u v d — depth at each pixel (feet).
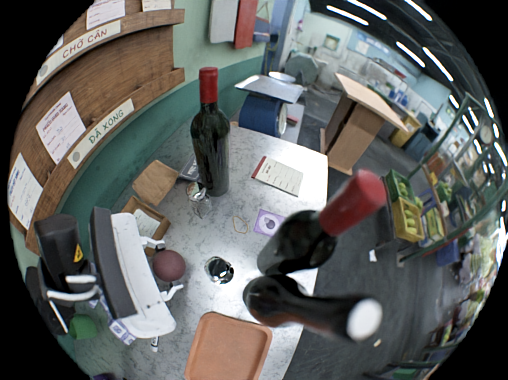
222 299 0.896
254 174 1.500
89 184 0.764
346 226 0.351
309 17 6.811
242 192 1.390
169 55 0.986
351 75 11.743
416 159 8.610
